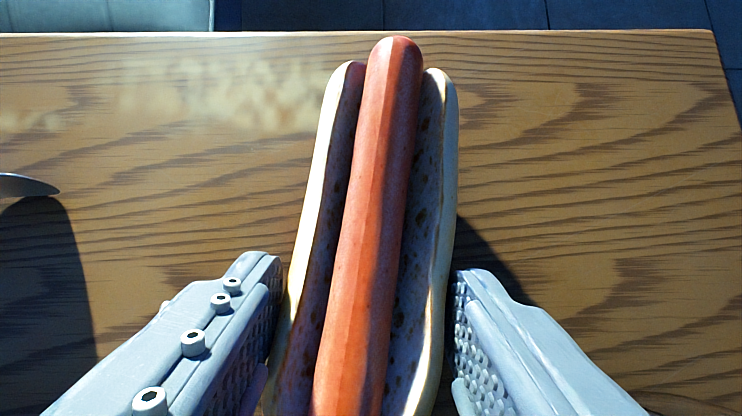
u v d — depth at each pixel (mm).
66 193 131
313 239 98
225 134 137
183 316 63
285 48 147
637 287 126
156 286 124
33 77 142
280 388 83
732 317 124
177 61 145
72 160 134
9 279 124
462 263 127
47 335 119
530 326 68
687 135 140
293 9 940
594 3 956
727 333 122
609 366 119
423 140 111
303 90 142
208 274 125
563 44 149
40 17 406
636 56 148
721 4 960
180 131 138
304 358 92
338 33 150
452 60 146
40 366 117
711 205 133
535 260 127
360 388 81
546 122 140
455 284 99
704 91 144
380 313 88
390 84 101
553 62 147
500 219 131
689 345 121
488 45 148
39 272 124
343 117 108
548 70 146
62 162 134
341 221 110
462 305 90
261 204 131
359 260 91
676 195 134
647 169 136
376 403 83
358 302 87
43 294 123
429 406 86
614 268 127
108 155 135
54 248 126
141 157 135
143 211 130
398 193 98
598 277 126
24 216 129
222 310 66
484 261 127
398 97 100
